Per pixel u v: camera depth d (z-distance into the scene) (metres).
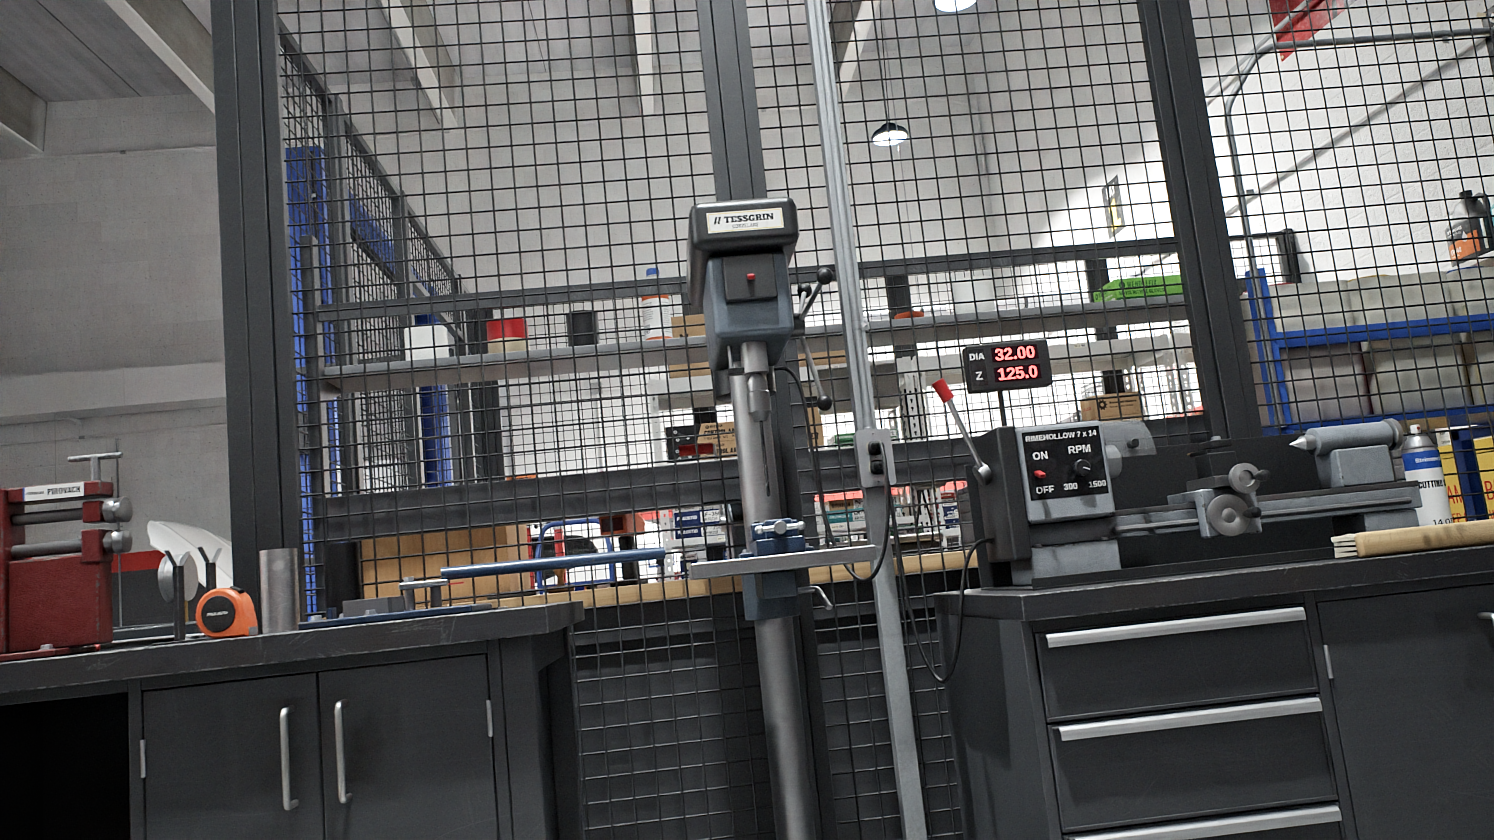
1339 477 1.963
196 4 8.775
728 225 1.847
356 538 2.289
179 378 9.361
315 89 3.087
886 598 2.158
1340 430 1.986
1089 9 8.004
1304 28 5.511
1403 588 1.692
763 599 1.978
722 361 2.048
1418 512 2.156
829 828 2.253
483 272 10.147
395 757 1.513
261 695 1.513
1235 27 6.131
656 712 2.387
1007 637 1.713
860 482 2.161
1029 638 1.640
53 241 9.908
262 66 2.407
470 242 10.180
